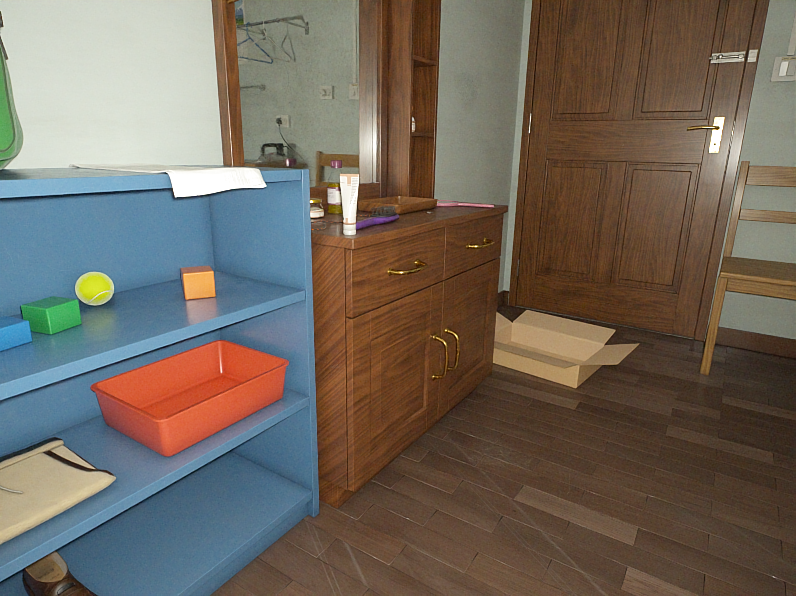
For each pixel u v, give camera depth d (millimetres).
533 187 2870
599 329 2336
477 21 2282
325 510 1328
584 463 1547
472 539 1238
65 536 774
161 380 1171
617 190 2637
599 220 2727
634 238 2646
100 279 980
